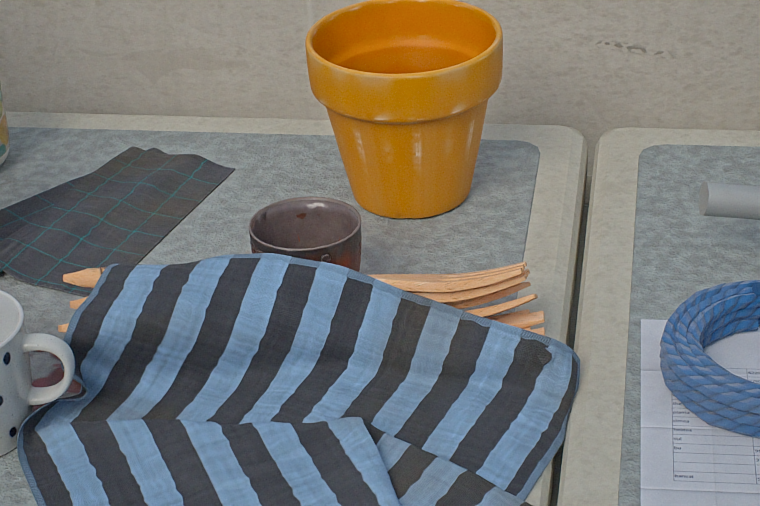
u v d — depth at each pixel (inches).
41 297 48.31
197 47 61.65
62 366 43.05
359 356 43.96
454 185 50.59
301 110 62.31
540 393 43.07
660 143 54.39
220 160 54.75
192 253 49.95
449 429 41.86
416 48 52.47
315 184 53.11
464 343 43.07
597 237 49.79
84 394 43.15
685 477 40.20
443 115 48.26
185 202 52.44
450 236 50.06
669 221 50.18
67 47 62.44
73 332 42.75
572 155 54.06
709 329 44.10
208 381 44.16
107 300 43.60
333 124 50.27
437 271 48.46
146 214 51.92
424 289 43.10
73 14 61.73
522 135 55.30
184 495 40.38
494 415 42.41
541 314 44.53
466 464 40.67
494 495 39.64
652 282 47.43
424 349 43.25
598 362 44.41
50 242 50.27
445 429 41.87
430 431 41.83
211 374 44.16
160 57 62.08
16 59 63.01
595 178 53.03
